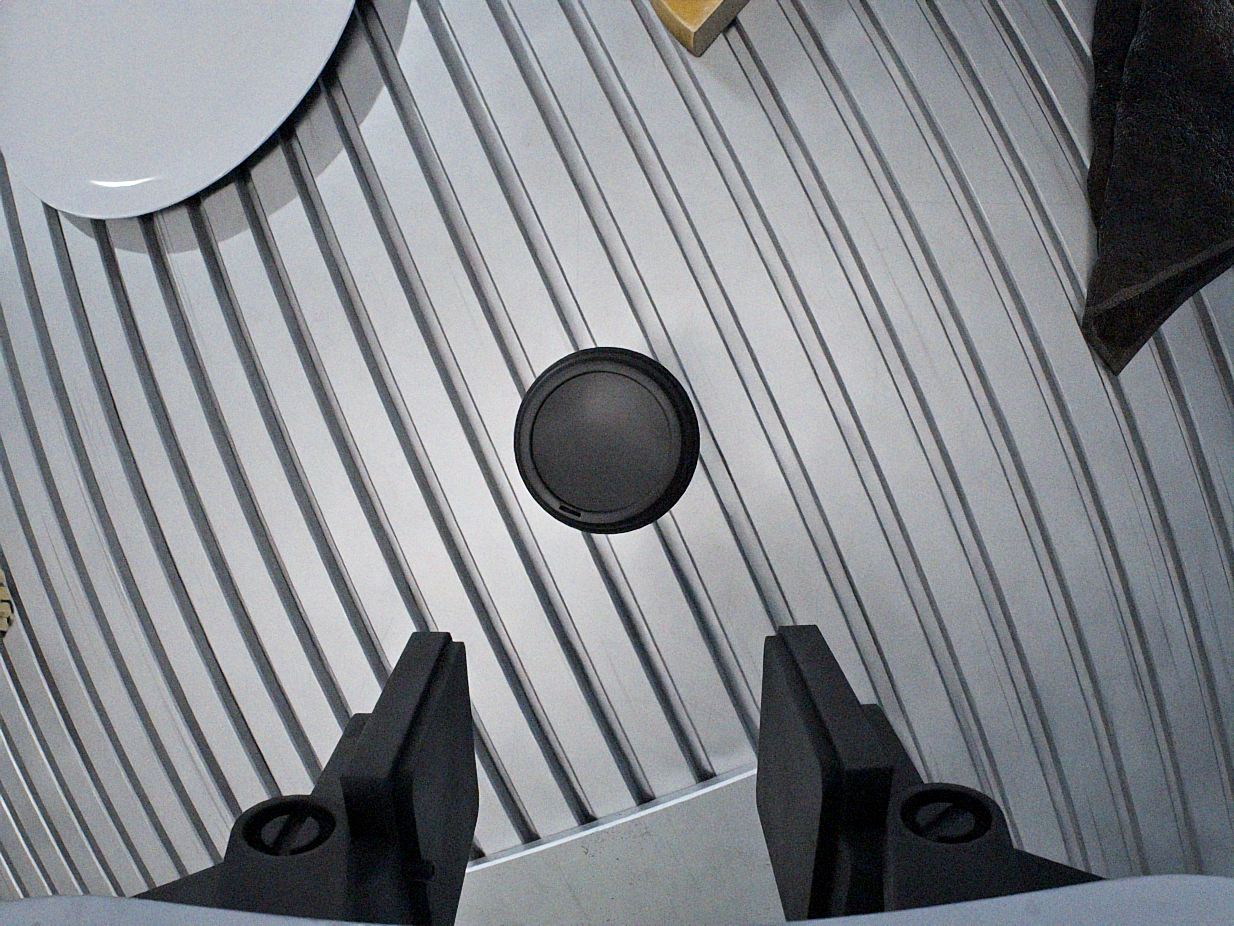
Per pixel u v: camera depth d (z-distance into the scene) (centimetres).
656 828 39.5
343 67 40.9
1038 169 37.1
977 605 38.4
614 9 39.2
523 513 40.8
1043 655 38.1
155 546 43.5
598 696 42.0
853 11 37.8
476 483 41.0
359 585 42.0
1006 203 37.4
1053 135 36.9
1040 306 37.4
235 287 42.1
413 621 41.7
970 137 37.4
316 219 42.2
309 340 43.0
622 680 40.6
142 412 43.1
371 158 40.9
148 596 43.6
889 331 39.0
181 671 43.6
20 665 45.2
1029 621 38.1
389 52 41.8
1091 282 35.8
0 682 45.5
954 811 8.0
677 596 40.1
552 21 39.6
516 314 40.4
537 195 40.0
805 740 9.3
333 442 41.8
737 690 41.2
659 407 29.3
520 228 40.3
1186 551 37.0
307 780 42.9
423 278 40.9
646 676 40.4
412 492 41.4
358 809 8.3
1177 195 32.9
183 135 41.3
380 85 40.7
